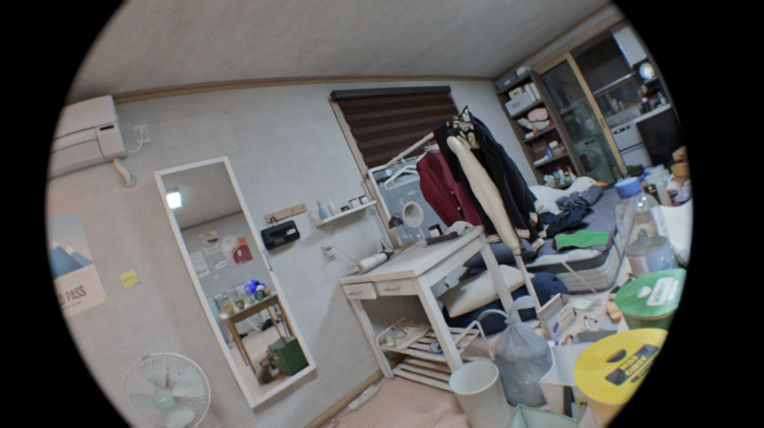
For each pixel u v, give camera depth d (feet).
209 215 4.821
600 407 0.585
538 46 11.288
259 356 4.615
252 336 4.652
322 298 5.911
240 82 6.142
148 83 4.858
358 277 5.411
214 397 4.374
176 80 5.175
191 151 5.296
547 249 6.886
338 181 6.934
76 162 3.929
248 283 4.864
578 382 0.675
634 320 0.809
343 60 7.117
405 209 6.365
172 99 5.329
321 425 5.113
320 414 5.200
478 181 4.812
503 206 4.680
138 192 4.614
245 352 4.519
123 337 3.921
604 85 14.155
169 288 4.504
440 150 5.962
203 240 4.662
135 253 4.357
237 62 5.530
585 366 0.717
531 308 5.678
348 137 7.424
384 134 7.961
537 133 12.087
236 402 4.527
